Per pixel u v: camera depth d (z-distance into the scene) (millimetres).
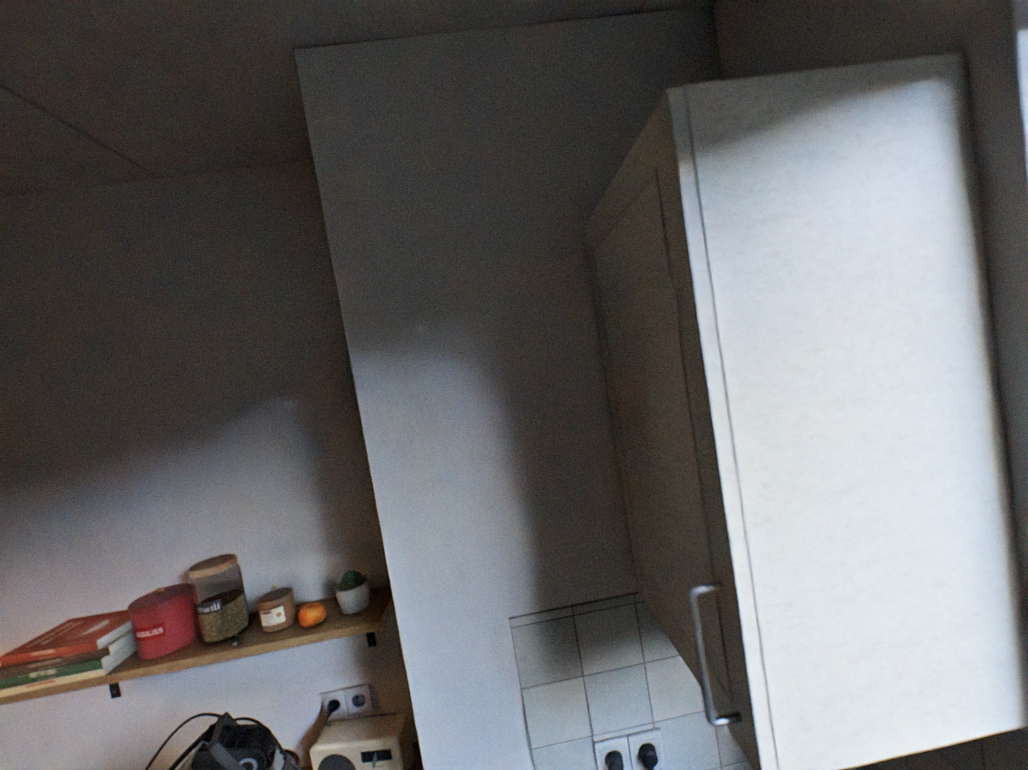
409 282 911
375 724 1253
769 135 483
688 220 482
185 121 1038
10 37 757
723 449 495
